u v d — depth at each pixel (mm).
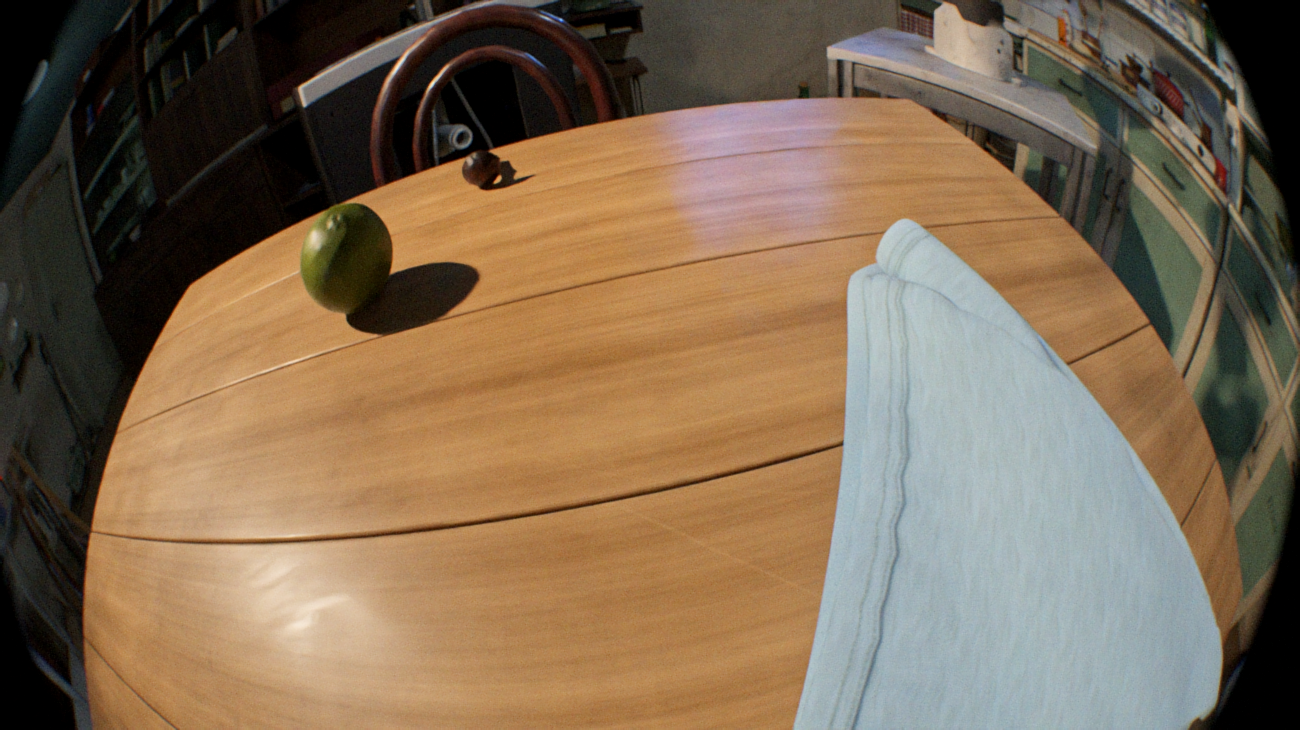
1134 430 162
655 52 1828
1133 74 607
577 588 177
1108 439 135
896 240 249
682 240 321
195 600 170
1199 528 93
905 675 129
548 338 274
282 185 1482
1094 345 209
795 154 397
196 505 219
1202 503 101
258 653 154
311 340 314
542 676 154
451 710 145
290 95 1239
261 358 313
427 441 235
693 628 161
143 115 982
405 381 267
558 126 1109
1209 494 99
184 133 1187
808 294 270
